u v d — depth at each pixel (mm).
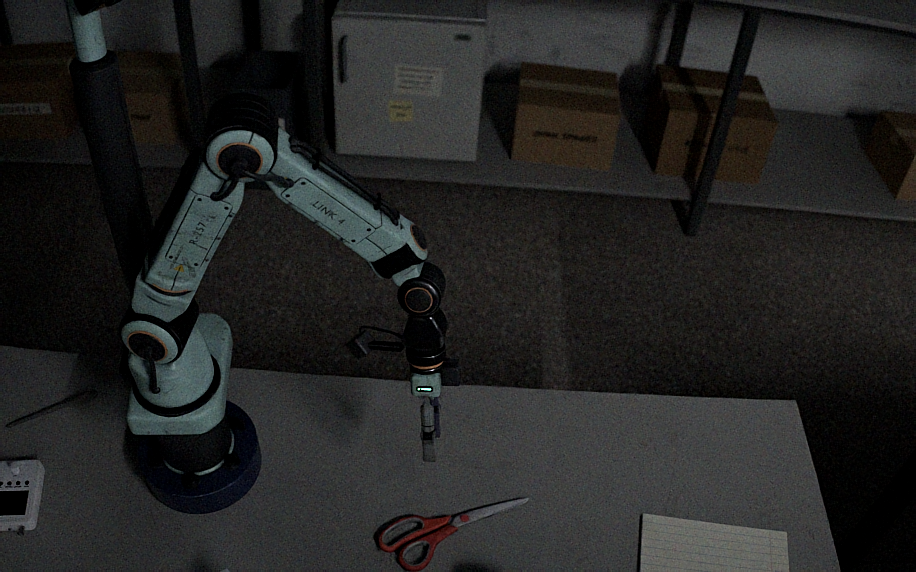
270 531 1041
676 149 2717
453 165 2745
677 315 2497
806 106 3258
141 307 855
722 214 2887
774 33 3037
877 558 1898
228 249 2578
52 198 2712
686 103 2654
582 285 2567
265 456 1126
